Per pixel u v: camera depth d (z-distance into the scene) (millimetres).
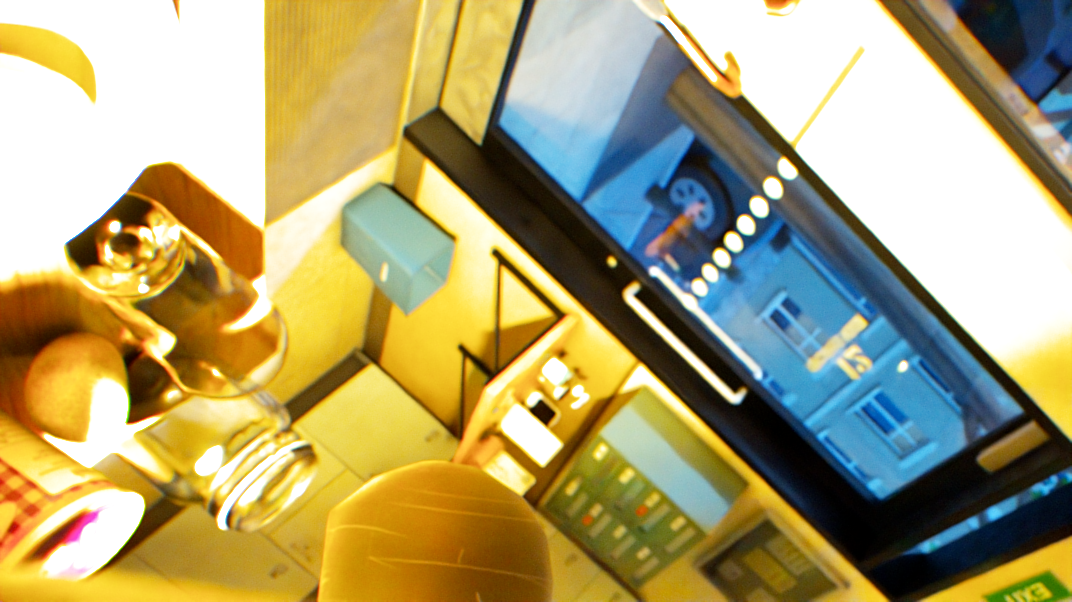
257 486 660
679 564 3871
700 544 3662
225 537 3469
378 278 3074
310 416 3740
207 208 591
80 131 400
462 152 2893
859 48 1897
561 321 3039
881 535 3211
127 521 574
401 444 3886
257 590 3469
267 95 2173
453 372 3736
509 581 94
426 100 2813
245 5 484
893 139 2000
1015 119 1995
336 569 92
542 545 101
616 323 2985
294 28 2073
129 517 572
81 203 470
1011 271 2074
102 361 546
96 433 540
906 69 1933
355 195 2909
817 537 3203
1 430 519
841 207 2191
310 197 2686
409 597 89
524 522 98
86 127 403
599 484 3211
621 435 3002
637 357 3020
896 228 2154
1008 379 2288
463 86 2769
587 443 3574
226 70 509
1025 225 1979
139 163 477
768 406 3068
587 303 2959
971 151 1959
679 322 3007
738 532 3391
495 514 95
